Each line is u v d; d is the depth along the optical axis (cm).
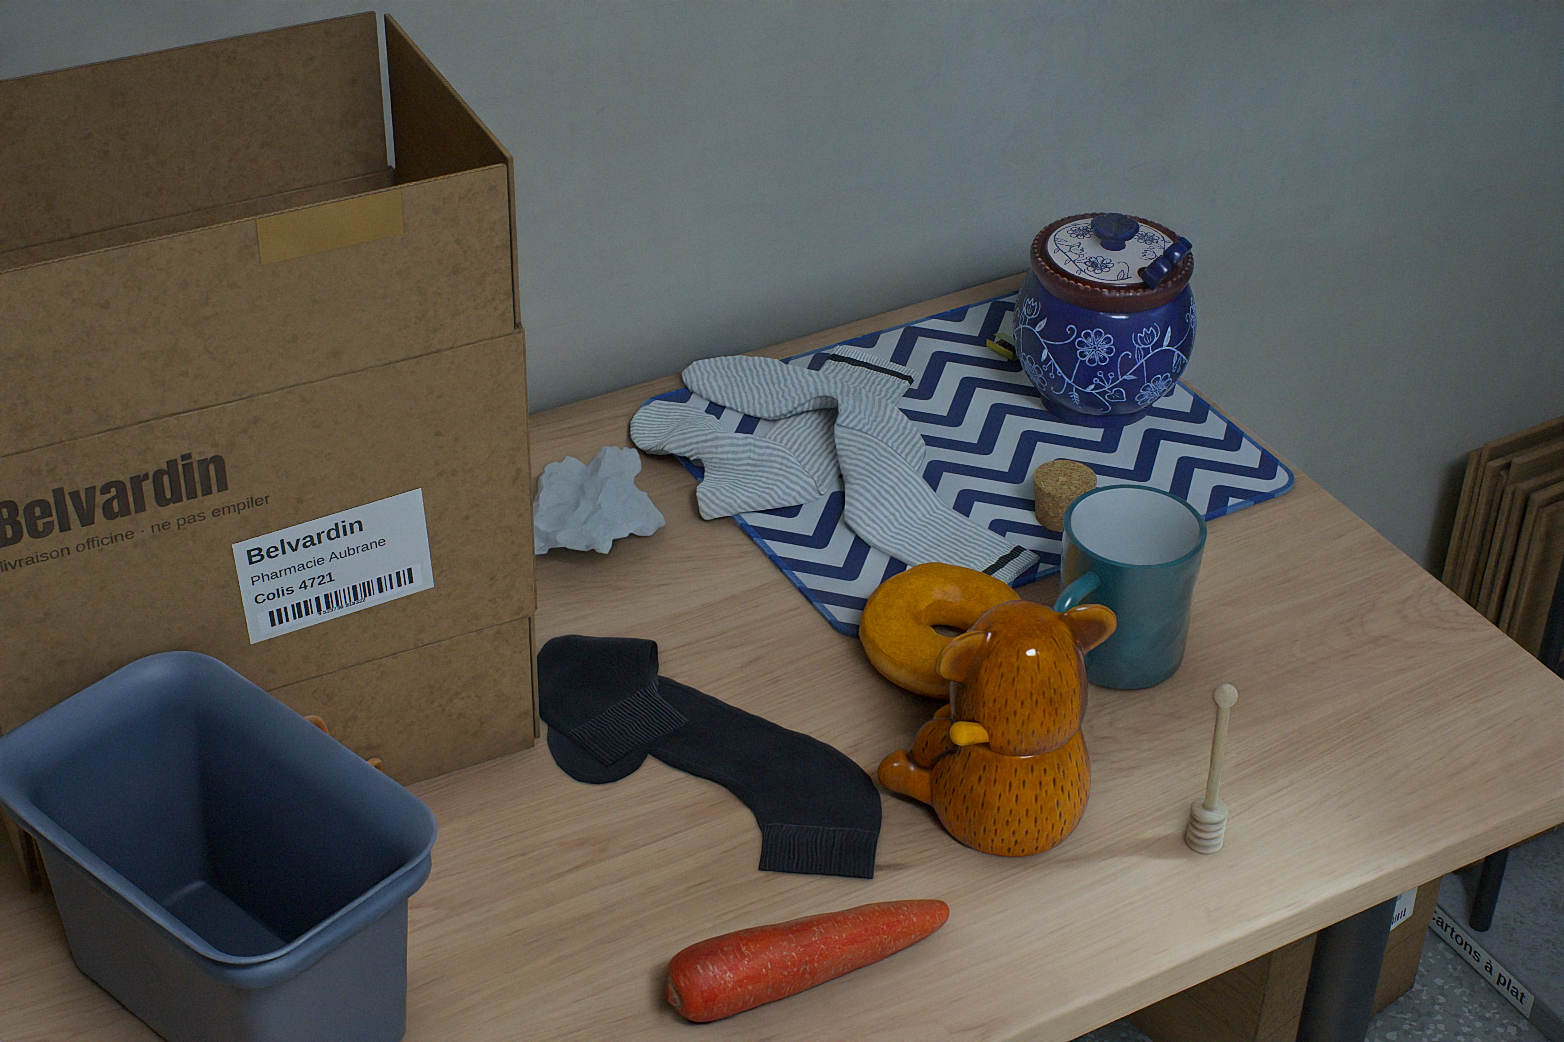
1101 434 169.4
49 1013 126.8
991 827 135.3
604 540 153.7
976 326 180.0
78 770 125.1
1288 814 140.4
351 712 136.0
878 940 128.9
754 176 170.2
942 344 178.0
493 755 142.5
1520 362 225.1
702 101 164.7
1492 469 217.8
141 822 129.2
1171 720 146.6
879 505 159.7
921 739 137.2
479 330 126.2
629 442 168.2
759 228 172.8
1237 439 169.2
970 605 149.8
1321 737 145.6
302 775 123.4
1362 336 211.9
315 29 133.9
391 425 126.9
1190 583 145.1
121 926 121.2
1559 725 146.9
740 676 149.0
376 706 136.6
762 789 140.8
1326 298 206.9
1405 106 199.3
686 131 165.3
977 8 172.2
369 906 115.3
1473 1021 228.2
